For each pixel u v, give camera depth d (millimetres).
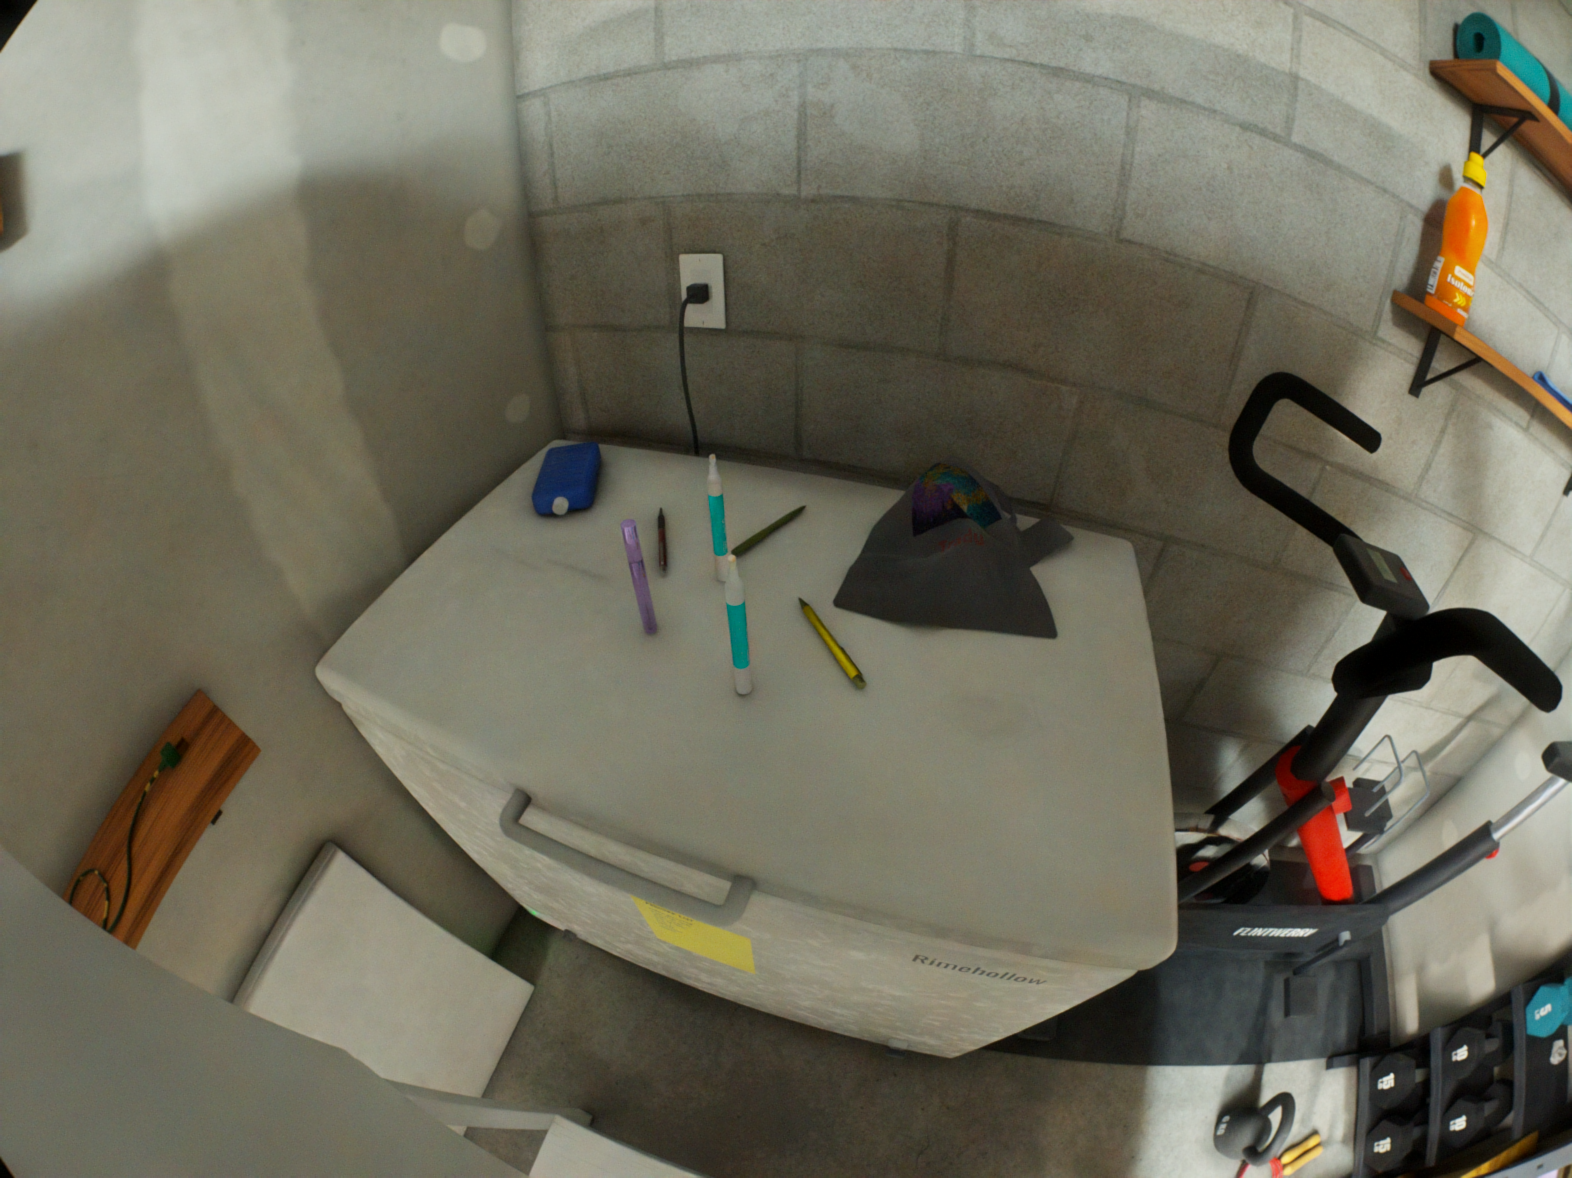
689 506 769
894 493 799
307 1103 180
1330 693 869
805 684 553
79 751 249
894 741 507
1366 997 791
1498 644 195
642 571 541
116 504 285
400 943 686
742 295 776
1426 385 471
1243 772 1076
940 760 492
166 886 265
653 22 517
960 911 394
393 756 623
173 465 348
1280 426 636
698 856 437
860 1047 955
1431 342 445
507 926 1092
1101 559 705
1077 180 544
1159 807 447
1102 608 637
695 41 532
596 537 718
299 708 570
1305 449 638
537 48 555
